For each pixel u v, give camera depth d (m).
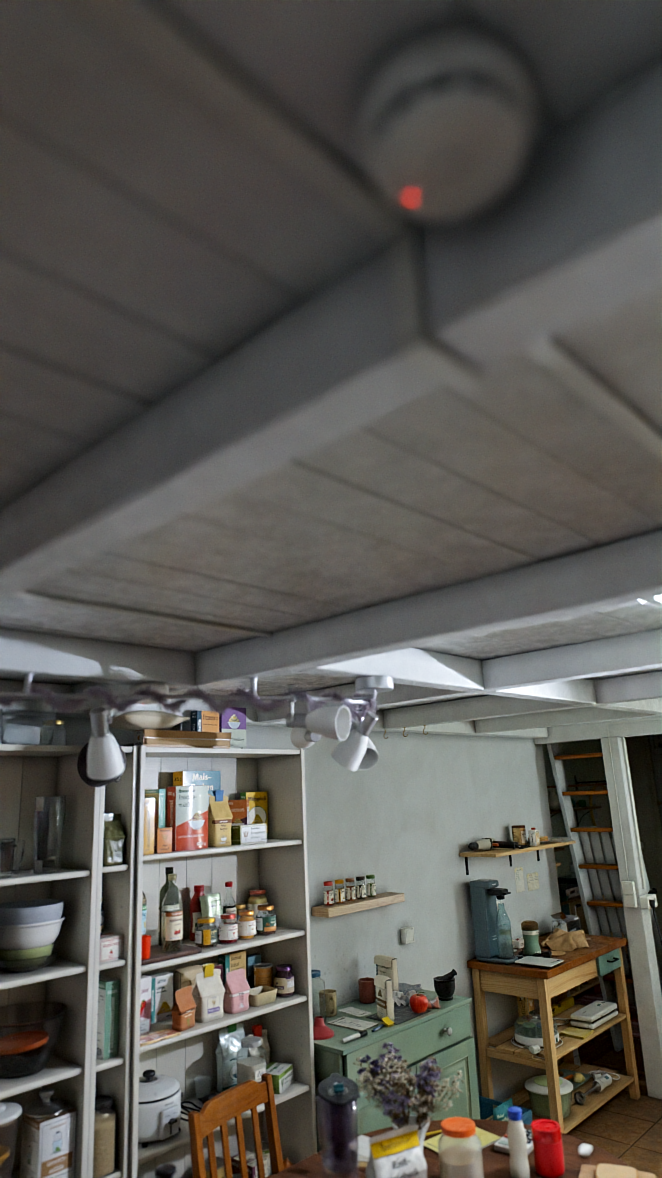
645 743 8.547
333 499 1.074
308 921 2.946
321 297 0.621
